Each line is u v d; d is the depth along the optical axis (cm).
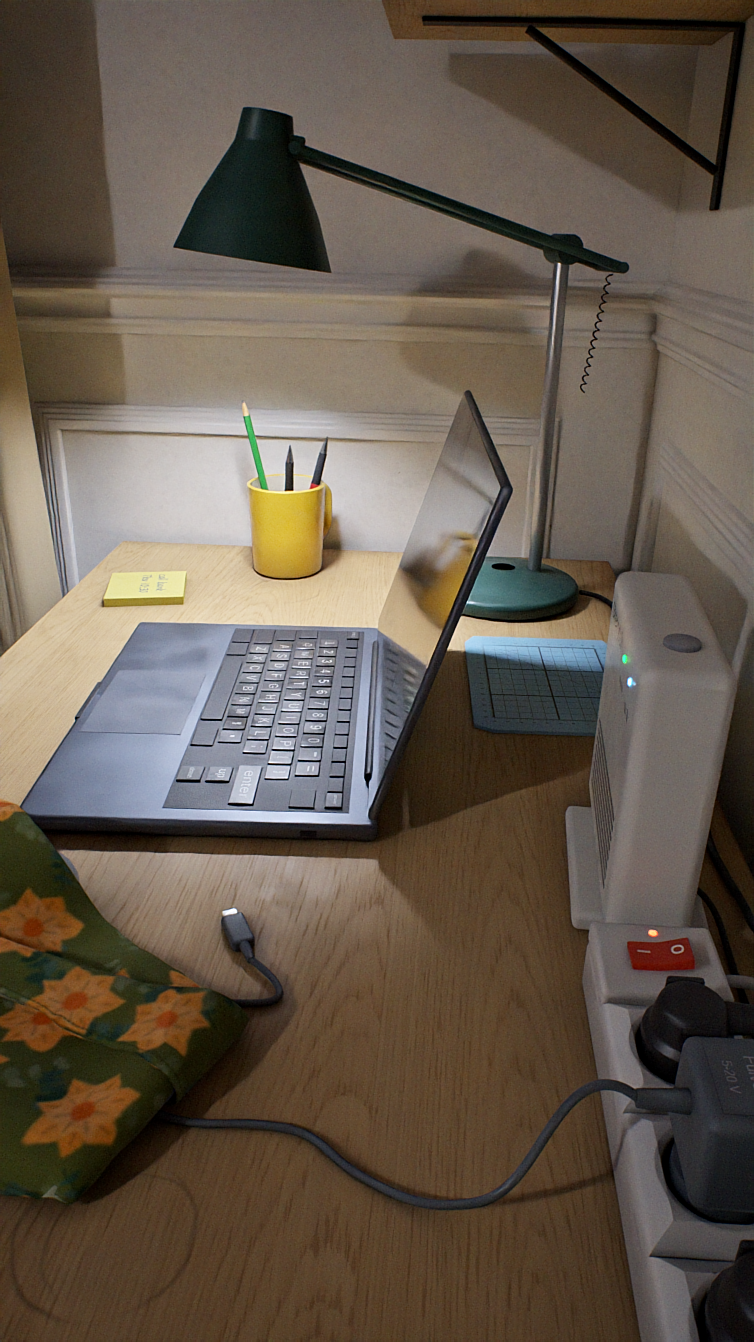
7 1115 38.2
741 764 67.4
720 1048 33.2
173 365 106.4
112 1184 37.4
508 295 99.0
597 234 98.0
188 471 110.7
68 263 102.6
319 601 96.2
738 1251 29.2
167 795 60.6
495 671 81.2
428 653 54.9
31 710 73.6
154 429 108.2
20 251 102.4
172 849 57.7
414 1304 33.5
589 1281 34.3
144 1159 38.5
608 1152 39.3
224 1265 34.6
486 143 95.3
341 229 99.5
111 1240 35.3
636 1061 38.6
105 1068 40.9
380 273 100.9
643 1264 32.4
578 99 93.1
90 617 91.0
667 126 93.5
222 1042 42.4
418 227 98.9
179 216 100.0
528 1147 39.4
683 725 43.7
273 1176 37.9
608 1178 38.2
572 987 47.9
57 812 58.6
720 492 77.3
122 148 97.6
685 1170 32.6
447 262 100.1
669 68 91.5
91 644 85.2
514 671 81.3
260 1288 33.8
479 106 93.9
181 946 50.0
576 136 94.5
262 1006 46.3
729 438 75.7
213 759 64.8
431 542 68.4
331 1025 45.3
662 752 44.4
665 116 93.2
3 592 104.1
